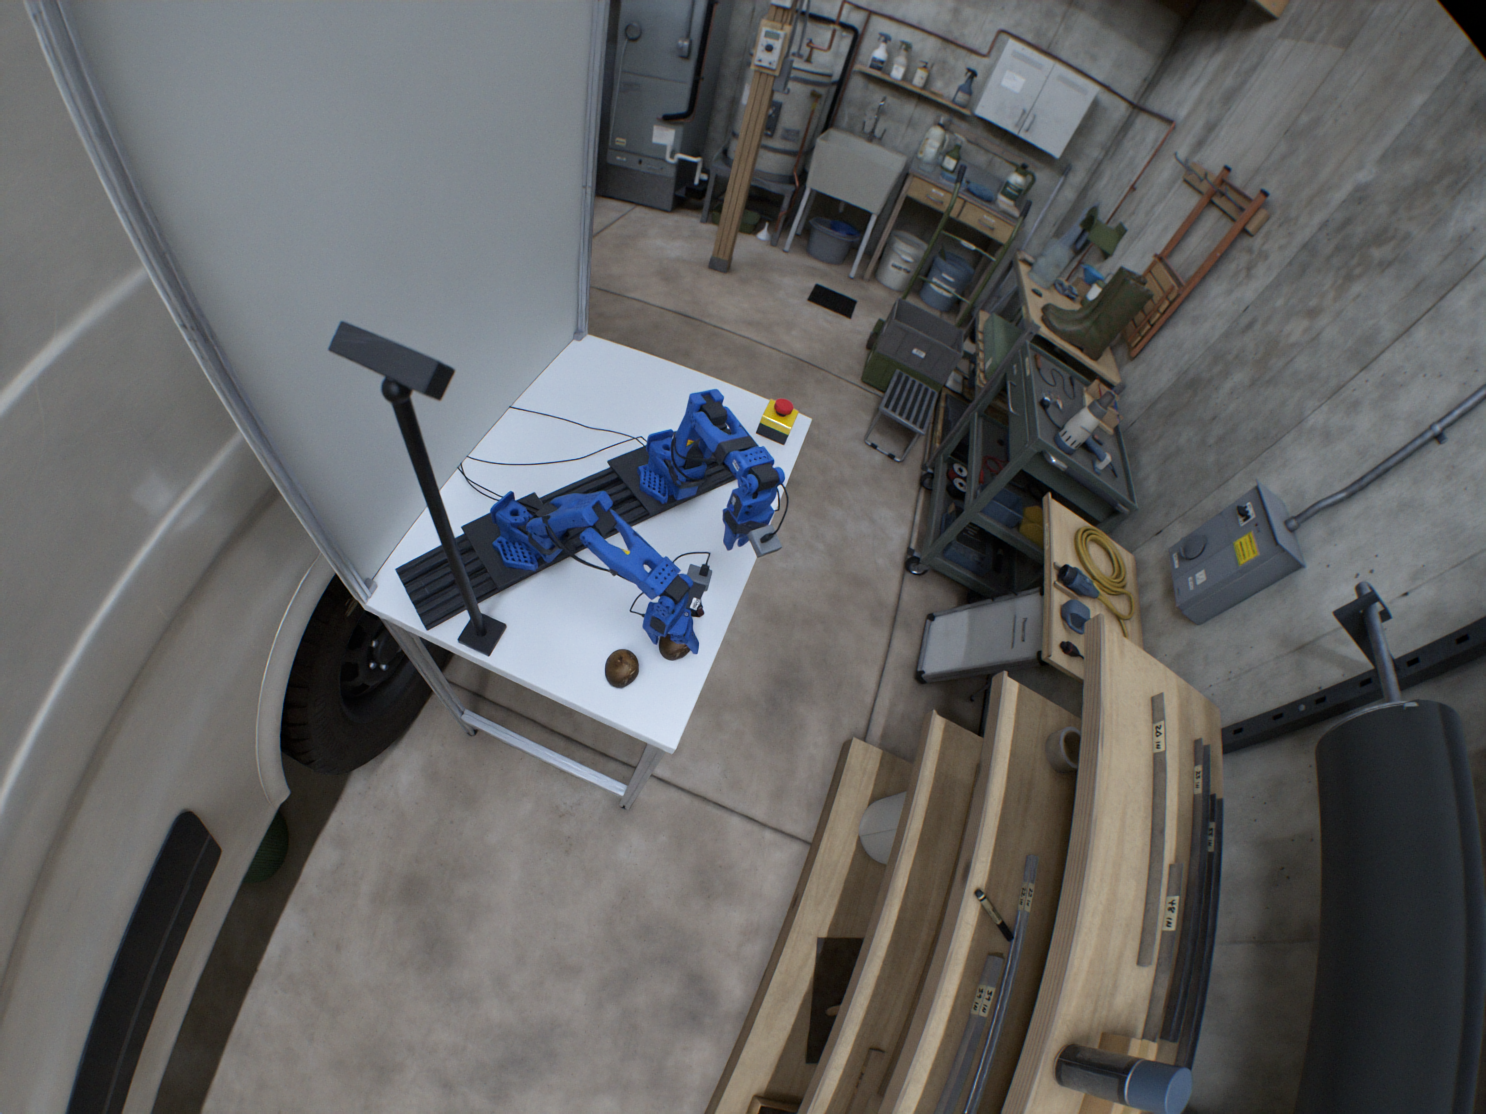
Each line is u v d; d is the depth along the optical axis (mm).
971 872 927
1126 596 1242
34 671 402
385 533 845
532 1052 1382
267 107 260
